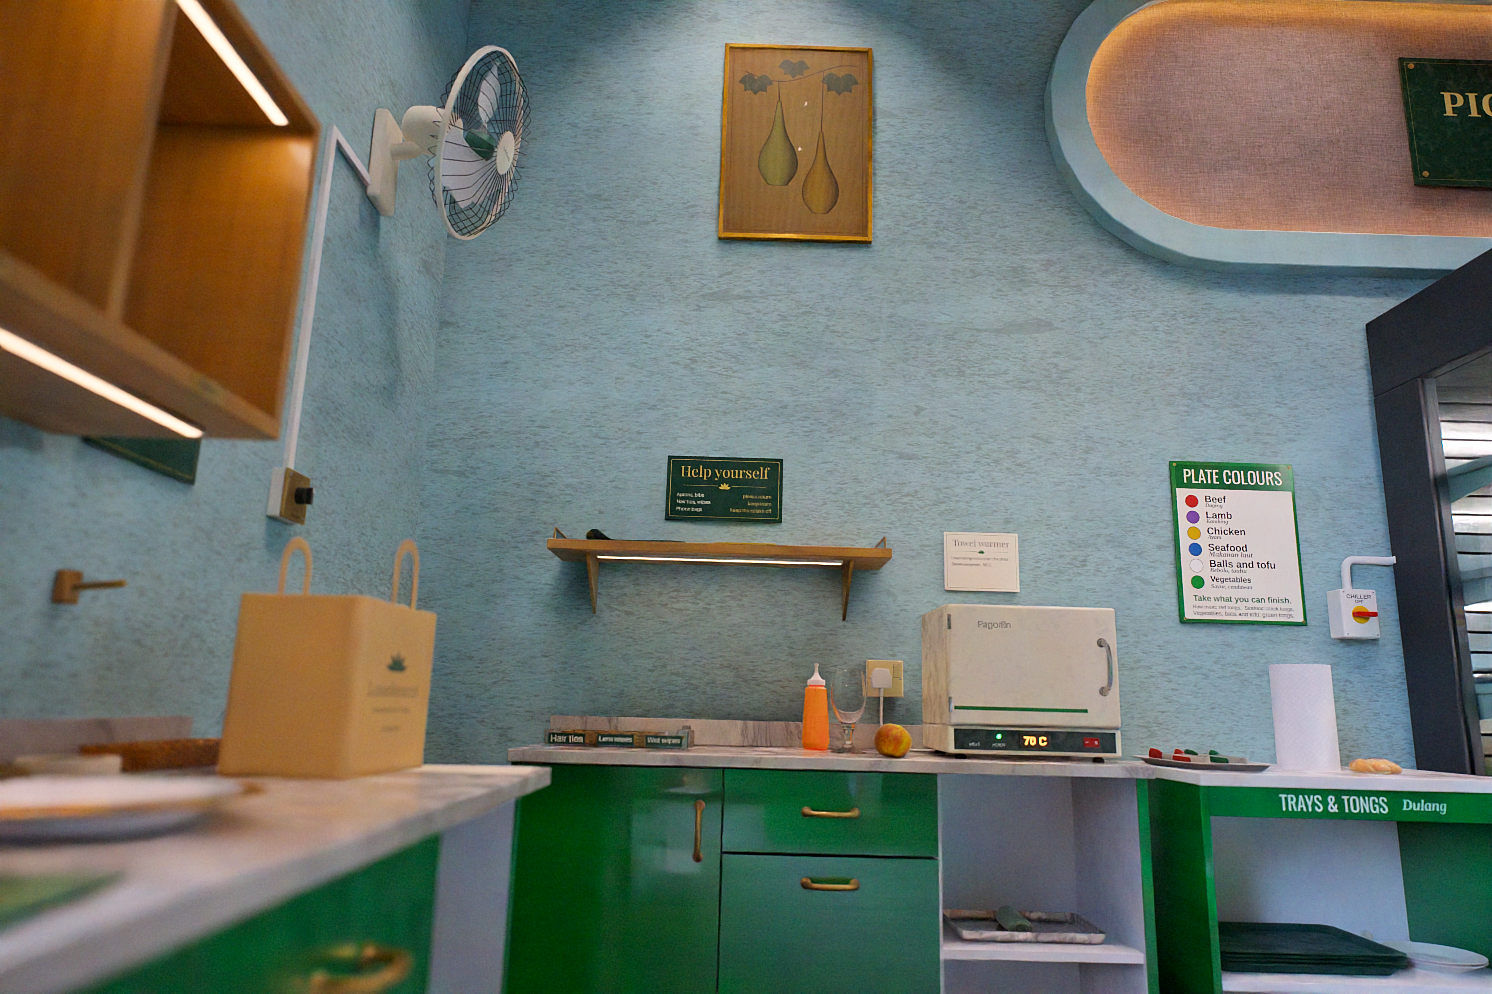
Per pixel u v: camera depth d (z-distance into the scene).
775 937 1.877
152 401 1.001
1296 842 2.315
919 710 2.397
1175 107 2.763
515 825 1.399
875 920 1.886
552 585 2.449
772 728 2.363
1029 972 2.254
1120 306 2.634
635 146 2.715
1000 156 2.726
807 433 2.544
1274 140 2.745
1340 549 2.499
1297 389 2.591
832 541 2.484
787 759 1.927
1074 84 2.711
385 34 2.165
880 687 2.353
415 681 1.328
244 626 1.166
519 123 2.185
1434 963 1.971
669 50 2.782
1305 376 2.599
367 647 1.182
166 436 1.141
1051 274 2.651
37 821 0.618
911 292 2.634
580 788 1.931
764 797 1.932
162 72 0.901
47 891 0.457
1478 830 2.073
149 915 0.451
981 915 2.171
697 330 2.601
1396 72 2.798
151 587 1.362
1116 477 2.531
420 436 2.479
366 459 2.127
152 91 0.887
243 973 0.584
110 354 0.865
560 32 2.790
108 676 1.275
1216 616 2.445
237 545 1.592
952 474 2.527
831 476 2.520
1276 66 2.797
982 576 2.462
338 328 1.961
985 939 1.972
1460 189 2.721
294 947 0.652
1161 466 2.540
